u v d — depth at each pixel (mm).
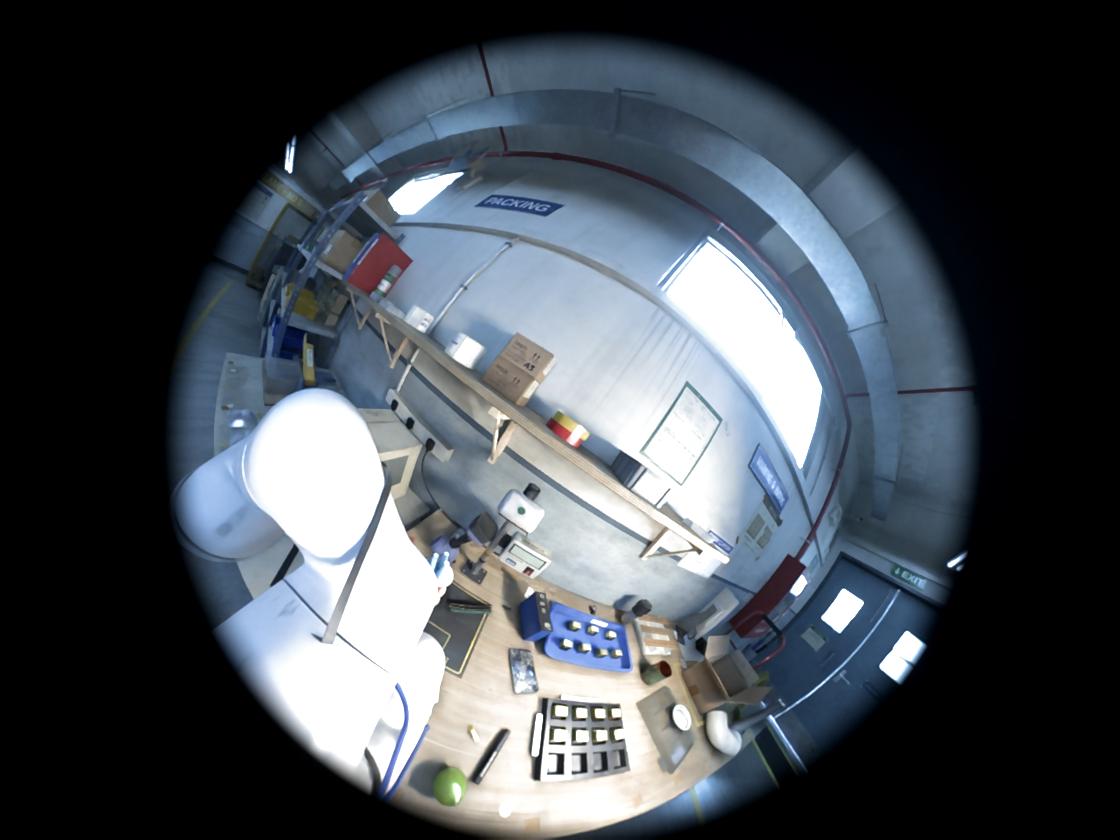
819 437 634
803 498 654
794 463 607
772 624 369
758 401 585
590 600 684
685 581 705
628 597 711
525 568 452
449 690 113
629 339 613
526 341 437
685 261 609
